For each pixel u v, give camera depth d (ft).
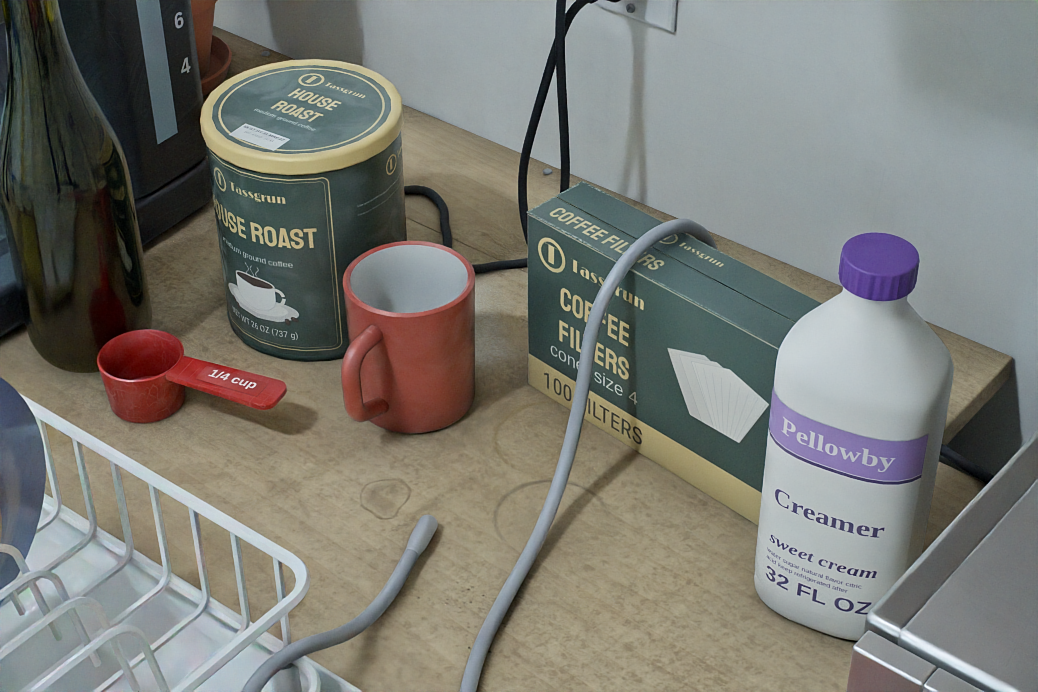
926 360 2.907
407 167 4.551
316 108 3.757
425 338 3.545
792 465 3.055
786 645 3.230
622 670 3.184
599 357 3.606
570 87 4.390
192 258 4.227
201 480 3.596
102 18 3.877
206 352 3.935
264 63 4.996
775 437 3.065
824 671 3.180
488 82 4.569
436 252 3.705
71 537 3.446
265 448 3.674
